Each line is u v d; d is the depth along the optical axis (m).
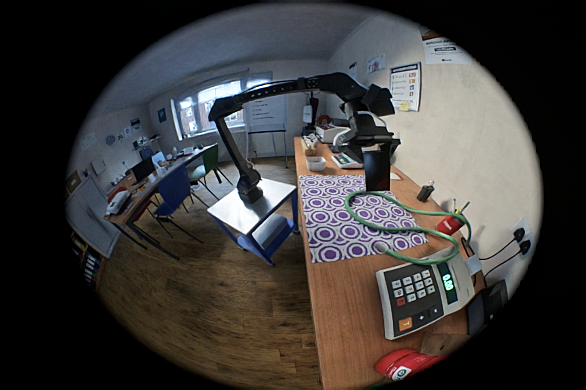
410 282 0.169
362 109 0.212
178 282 0.626
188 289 0.605
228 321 0.465
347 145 0.258
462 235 0.264
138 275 0.463
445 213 0.258
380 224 0.352
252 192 0.628
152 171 0.912
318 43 0.626
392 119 0.638
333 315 0.161
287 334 0.440
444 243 0.261
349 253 0.283
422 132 0.447
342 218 0.377
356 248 0.293
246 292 0.707
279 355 0.259
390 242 0.298
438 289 0.127
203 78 1.144
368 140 0.227
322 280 0.231
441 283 0.135
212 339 0.268
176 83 0.913
